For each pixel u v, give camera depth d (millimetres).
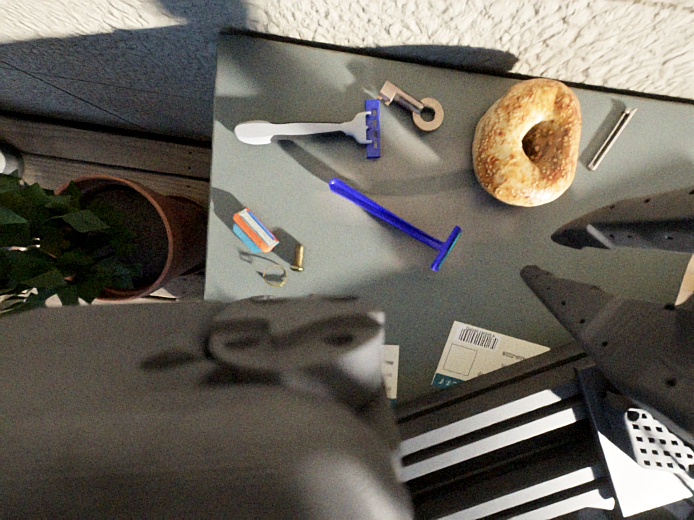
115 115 487
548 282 90
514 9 159
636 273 236
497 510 221
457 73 210
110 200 381
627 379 50
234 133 206
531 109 184
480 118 215
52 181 514
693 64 185
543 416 210
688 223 66
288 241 227
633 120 218
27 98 460
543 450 241
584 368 198
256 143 209
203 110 395
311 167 219
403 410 240
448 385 247
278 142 215
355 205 224
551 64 201
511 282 236
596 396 201
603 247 95
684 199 68
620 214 83
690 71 191
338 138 216
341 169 219
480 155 196
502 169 188
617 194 226
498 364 245
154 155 510
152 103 396
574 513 1142
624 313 62
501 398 213
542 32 173
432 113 214
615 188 225
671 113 218
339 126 204
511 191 193
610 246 93
